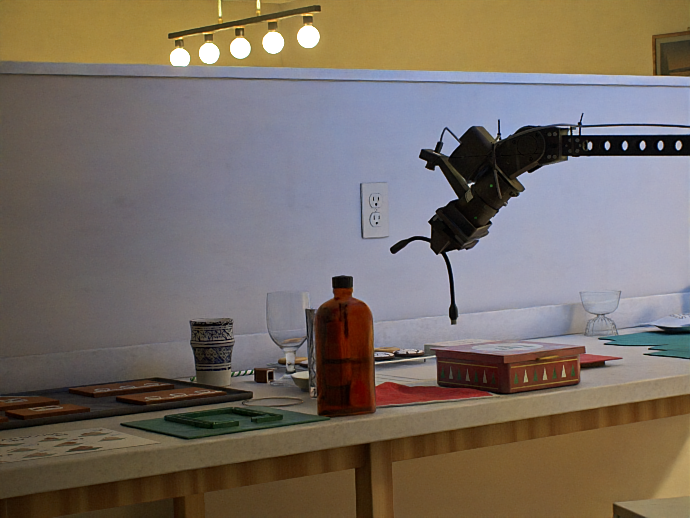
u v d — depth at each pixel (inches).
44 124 111.75
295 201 124.59
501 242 137.52
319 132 125.85
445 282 133.84
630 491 147.56
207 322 110.58
